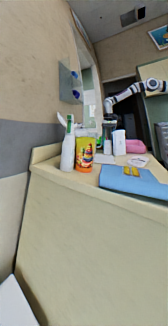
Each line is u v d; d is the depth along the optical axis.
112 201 0.097
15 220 0.181
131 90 0.393
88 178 0.181
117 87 2.929
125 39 2.307
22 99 0.415
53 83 0.608
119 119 3.919
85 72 3.081
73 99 0.752
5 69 0.408
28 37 0.578
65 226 0.115
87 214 0.110
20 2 0.655
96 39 3.065
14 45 0.483
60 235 0.105
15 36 0.508
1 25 0.469
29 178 0.295
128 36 2.245
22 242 0.129
